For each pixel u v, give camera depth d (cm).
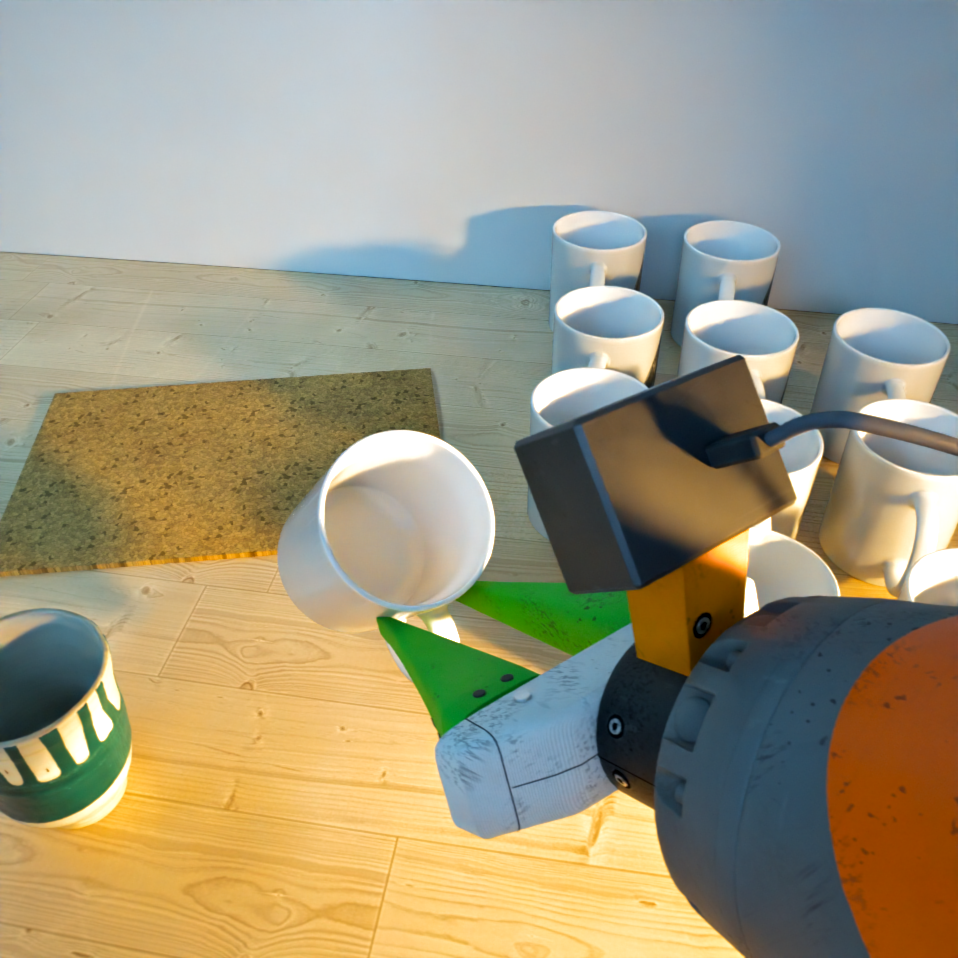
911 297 84.1
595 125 78.8
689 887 22.3
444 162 83.0
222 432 70.8
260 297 88.6
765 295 77.2
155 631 55.6
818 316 86.1
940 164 76.1
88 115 85.3
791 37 71.8
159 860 44.2
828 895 17.7
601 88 76.7
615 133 78.9
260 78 80.6
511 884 43.4
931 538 51.7
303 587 43.0
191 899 42.7
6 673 44.5
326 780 47.7
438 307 87.1
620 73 75.7
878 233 80.8
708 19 71.9
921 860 15.9
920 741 17.2
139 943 41.0
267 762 48.6
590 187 82.4
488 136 80.9
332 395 74.8
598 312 71.3
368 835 45.3
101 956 40.6
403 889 43.2
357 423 71.8
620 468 22.8
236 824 45.7
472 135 81.0
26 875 43.5
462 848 44.8
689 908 42.4
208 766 48.3
